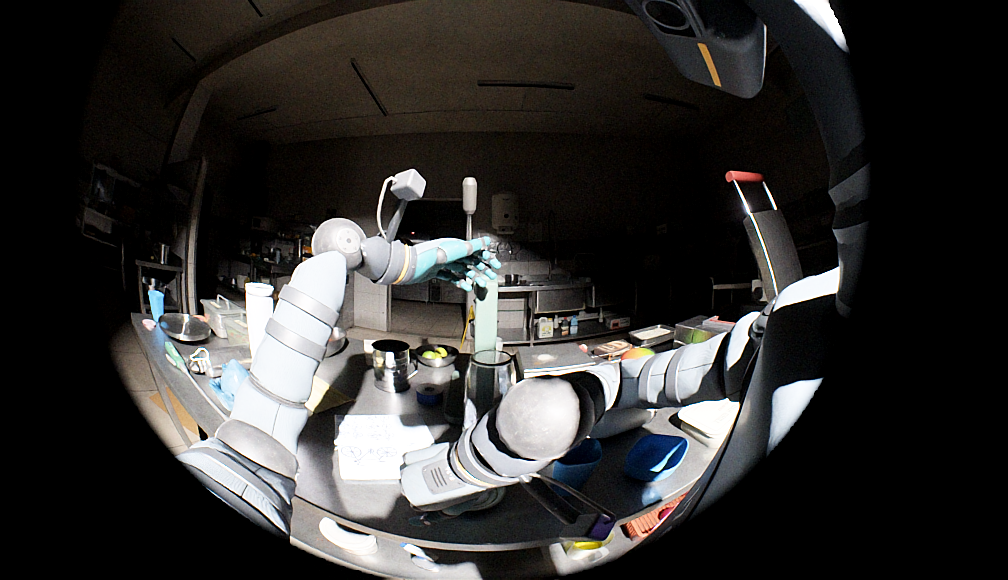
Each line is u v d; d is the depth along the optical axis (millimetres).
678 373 139
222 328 432
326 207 3897
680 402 118
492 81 2844
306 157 4211
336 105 3259
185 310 876
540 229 3617
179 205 1146
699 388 105
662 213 3546
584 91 2917
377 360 506
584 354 581
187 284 961
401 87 2977
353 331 3036
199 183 1237
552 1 1435
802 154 1101
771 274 212
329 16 1528
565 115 3520
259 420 78
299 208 3920
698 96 2487
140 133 1282
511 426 91
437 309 5270
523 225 3630
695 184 3638
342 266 210
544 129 3977
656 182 3709
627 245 3453
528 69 2629
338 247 216
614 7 1403
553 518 82
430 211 7008
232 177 3896
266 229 3489
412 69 2657
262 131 3729
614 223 3570
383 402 418
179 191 1038
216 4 1051
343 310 3015
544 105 3314
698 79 104
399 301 5876
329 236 217
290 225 3836
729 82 78
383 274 253
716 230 3192
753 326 87
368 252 237
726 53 60
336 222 232
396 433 294
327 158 4167
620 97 2923
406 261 269
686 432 154
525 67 2601
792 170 1346
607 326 2693
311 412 295
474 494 84
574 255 3479
